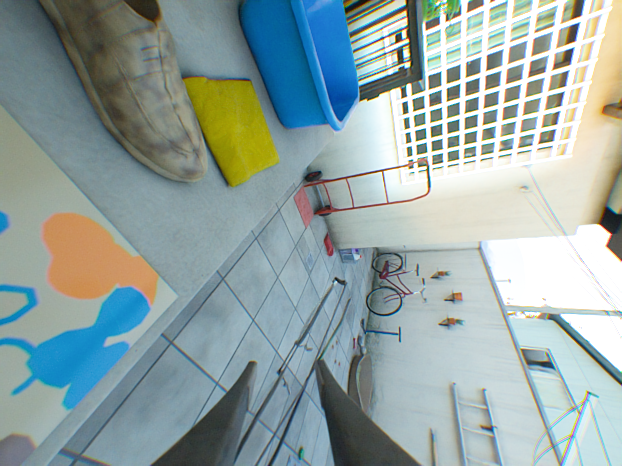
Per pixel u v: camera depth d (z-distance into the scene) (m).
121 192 0.227
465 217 2.249
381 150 2.127
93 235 0.203
